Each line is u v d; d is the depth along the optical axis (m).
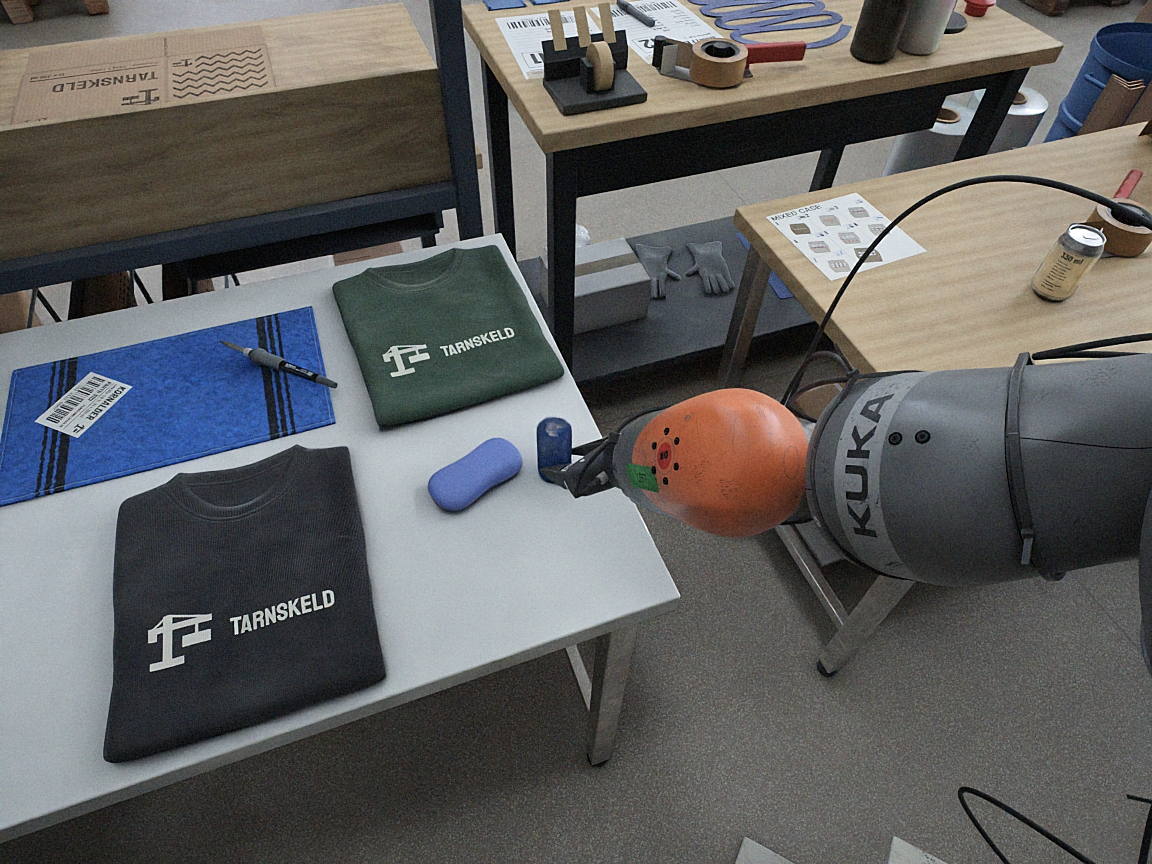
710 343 1.981
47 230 1.069
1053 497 0.376
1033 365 0.412
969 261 1.262
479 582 0.835
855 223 1.328
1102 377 0.378
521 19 1.588
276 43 1.494
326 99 1.068
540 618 0.808
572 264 1.572
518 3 1.637
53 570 0.836
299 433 0.970
